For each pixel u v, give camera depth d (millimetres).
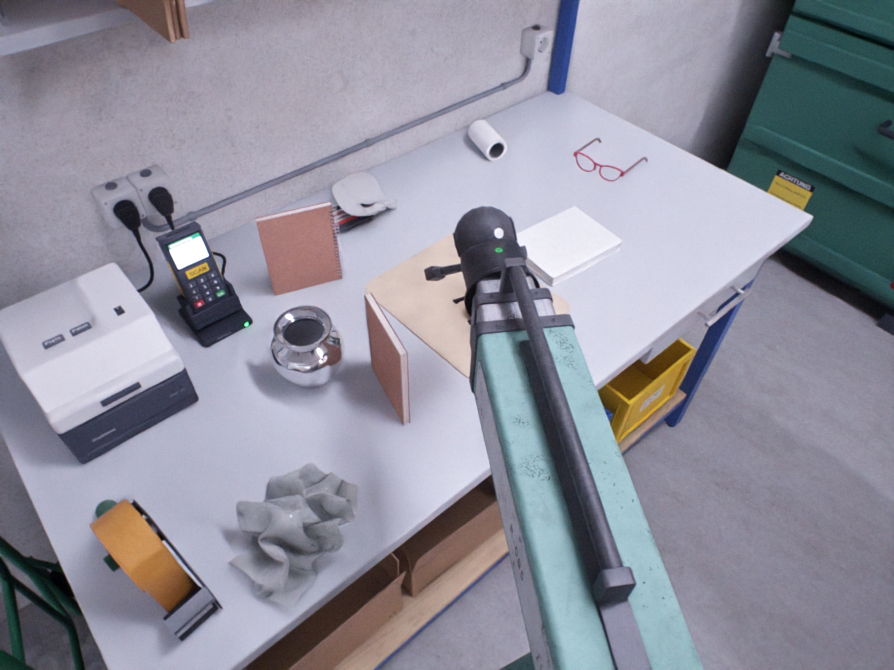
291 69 1277
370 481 989
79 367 937
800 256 2519
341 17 1282
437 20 1446
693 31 2202
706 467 1994
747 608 1706
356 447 1029
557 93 1820
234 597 867
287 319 1054
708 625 1675
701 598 1722
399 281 1289
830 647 1643
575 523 460
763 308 2471
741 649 1636
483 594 1719
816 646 1644
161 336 993
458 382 1122
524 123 1717
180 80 1145
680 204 1484
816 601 1721
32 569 1440
